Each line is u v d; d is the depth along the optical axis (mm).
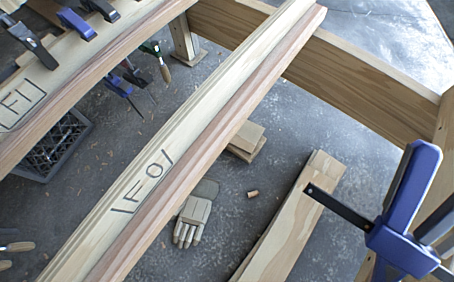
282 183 817
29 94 415
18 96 397
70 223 751
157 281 678
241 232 747
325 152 866
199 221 739
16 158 419
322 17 577
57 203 781
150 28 560
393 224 213
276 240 683
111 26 501
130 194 308
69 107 481
